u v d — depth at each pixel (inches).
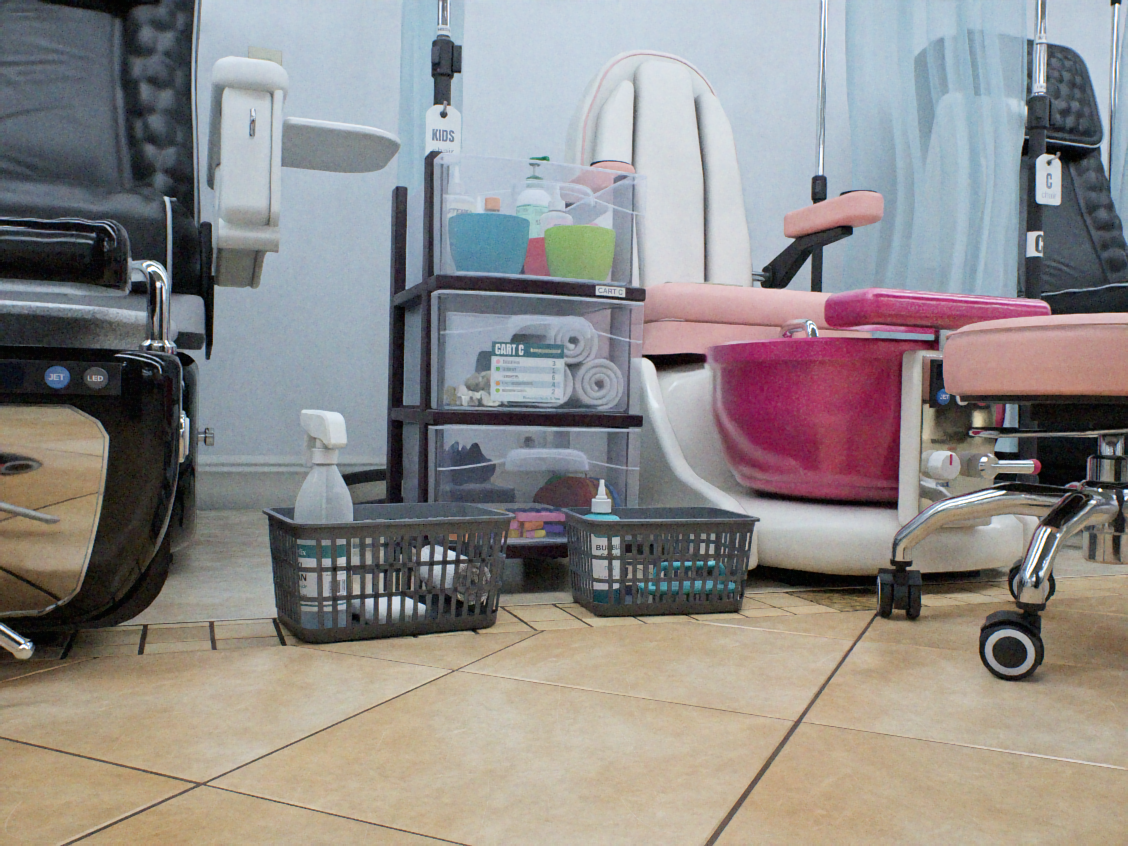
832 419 60.20
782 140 120.50
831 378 60.09
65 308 40.99
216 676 39.08
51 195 56.64
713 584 52.97
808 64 121.55
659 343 75.06
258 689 37.46
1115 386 41.47
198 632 46.41
